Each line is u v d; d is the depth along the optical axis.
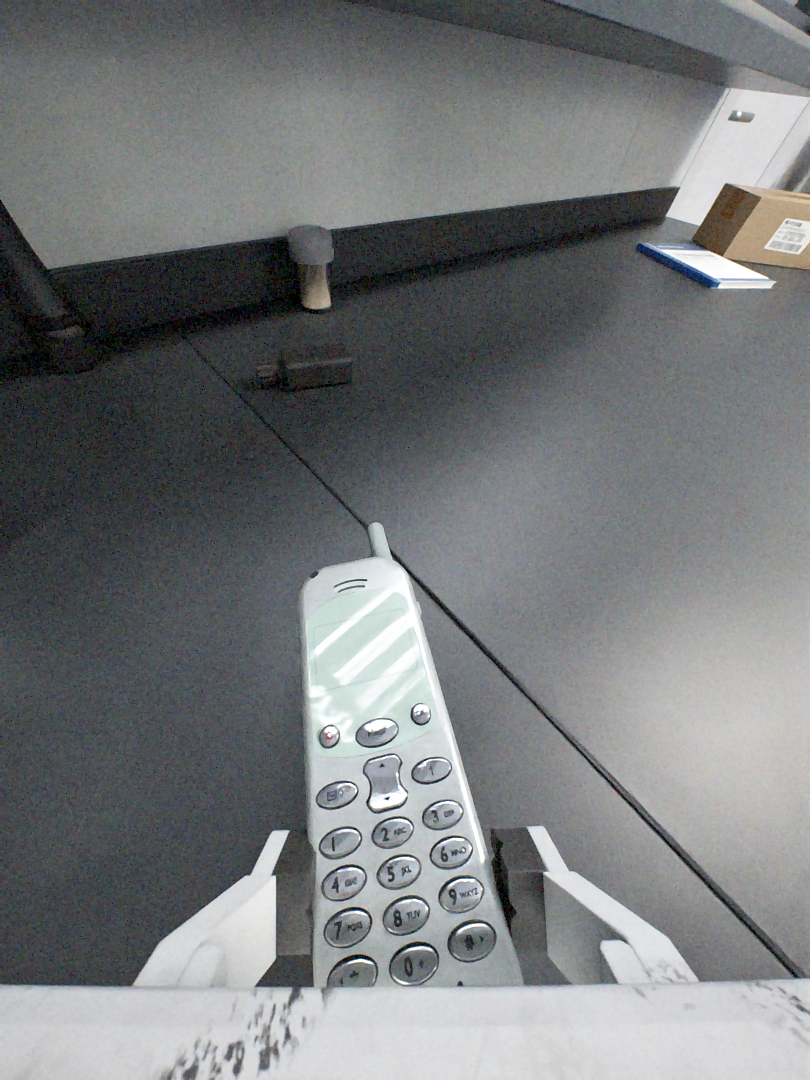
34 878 0.132
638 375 0.406
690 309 0.550
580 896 0.076
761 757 0.177
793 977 0.132
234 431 0.294
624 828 0.155
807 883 0.148
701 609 0.226
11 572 0.205
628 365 0.419
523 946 0.082
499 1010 0.051
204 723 0.167
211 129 0.333
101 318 0.356
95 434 0.280
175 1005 0.052
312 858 0.089
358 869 0.089
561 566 0.238
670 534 0.262
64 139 0.283
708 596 0.232
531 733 0.176
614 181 0.765
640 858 0.150
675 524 0.269
